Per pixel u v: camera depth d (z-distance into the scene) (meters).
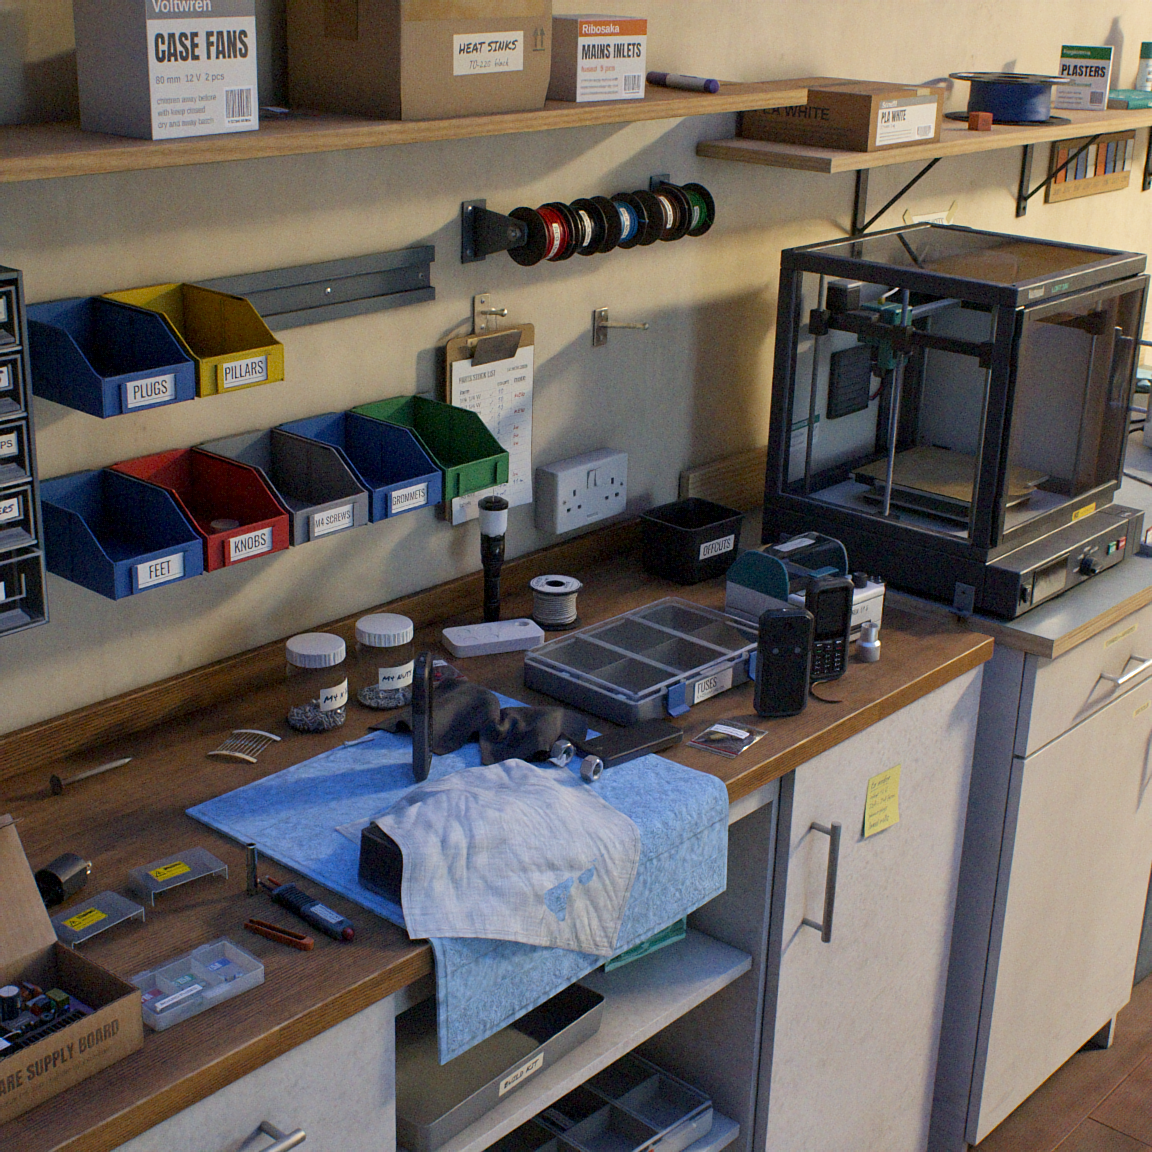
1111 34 3.377
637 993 2.056
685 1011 2.052
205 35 1.640
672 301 2.559
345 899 1.670
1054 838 2.560
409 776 1.900
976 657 2.307
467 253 2.212
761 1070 2.192
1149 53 3.306
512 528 2.417
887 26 2.799
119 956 1.569
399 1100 1.854
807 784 2.069
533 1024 1.987
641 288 2.498
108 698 1.966
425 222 2.152
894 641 2.309
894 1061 2.449
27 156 1.497
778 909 2.109
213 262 1.929
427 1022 1.985
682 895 1.880
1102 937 2.817
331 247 2.050
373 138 1.778
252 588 2.090
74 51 1.740
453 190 2.174
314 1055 1.533
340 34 1.843
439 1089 1.873
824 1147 2.349
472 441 2.142
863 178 2.841
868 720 2.126
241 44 1.677
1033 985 2.643
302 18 1.873
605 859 1.767
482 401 2.274
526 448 2.361
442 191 2.161
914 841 2.323
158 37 1.599
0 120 1.699
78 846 1.749
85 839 1.762
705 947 2.152
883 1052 2.414
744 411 2.766
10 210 1.731
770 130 2.530
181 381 1.716
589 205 2.243
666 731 1.992
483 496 2.319
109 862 1.721
